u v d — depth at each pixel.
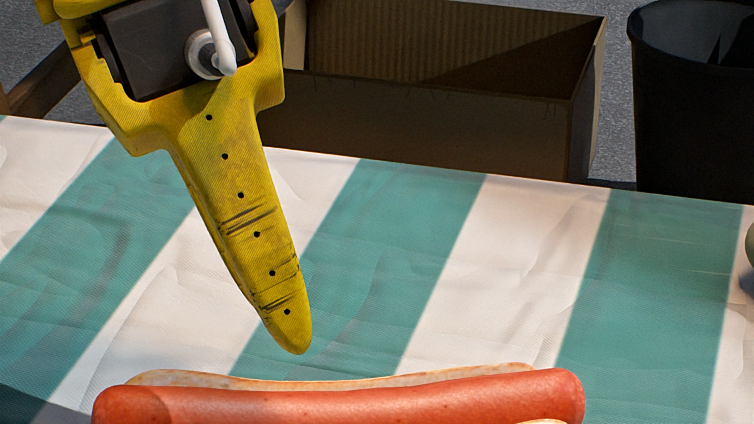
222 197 0.441
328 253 0.633
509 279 0.622
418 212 0.663
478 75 2.489
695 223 0.662
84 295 0.603
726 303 0.612
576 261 0.634
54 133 0.710
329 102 2.229
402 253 0.635
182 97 0.441
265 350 0.577
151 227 0.646
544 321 0.598
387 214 0.660
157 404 0.474
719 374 0.573
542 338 0.589
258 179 0.442
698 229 0.658
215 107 0.442
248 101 0.443
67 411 0.543
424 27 2.470
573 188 0.684
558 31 2.433
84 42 0.441
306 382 0.502
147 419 0.472
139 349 0.575
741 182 2.232
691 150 2.219
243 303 0.602
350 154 2.259
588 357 0.579
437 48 2.481
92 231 0.642
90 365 0.565
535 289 0.616
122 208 0.657
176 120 0.441
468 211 0.665
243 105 0.443
